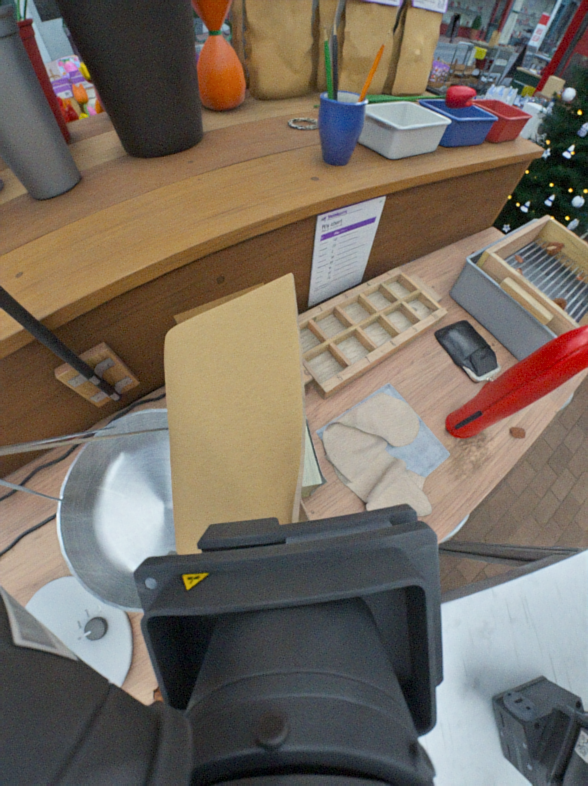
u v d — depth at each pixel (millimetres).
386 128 404
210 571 85
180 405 249
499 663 325
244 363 222
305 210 367
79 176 386
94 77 311
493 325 577
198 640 84
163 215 342
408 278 614
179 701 71
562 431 1470
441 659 85
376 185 397
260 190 373
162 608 68
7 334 253
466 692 309
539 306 473
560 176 1320
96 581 271
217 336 243
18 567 357
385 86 647
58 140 325
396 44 558
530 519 1252
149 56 294
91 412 440
